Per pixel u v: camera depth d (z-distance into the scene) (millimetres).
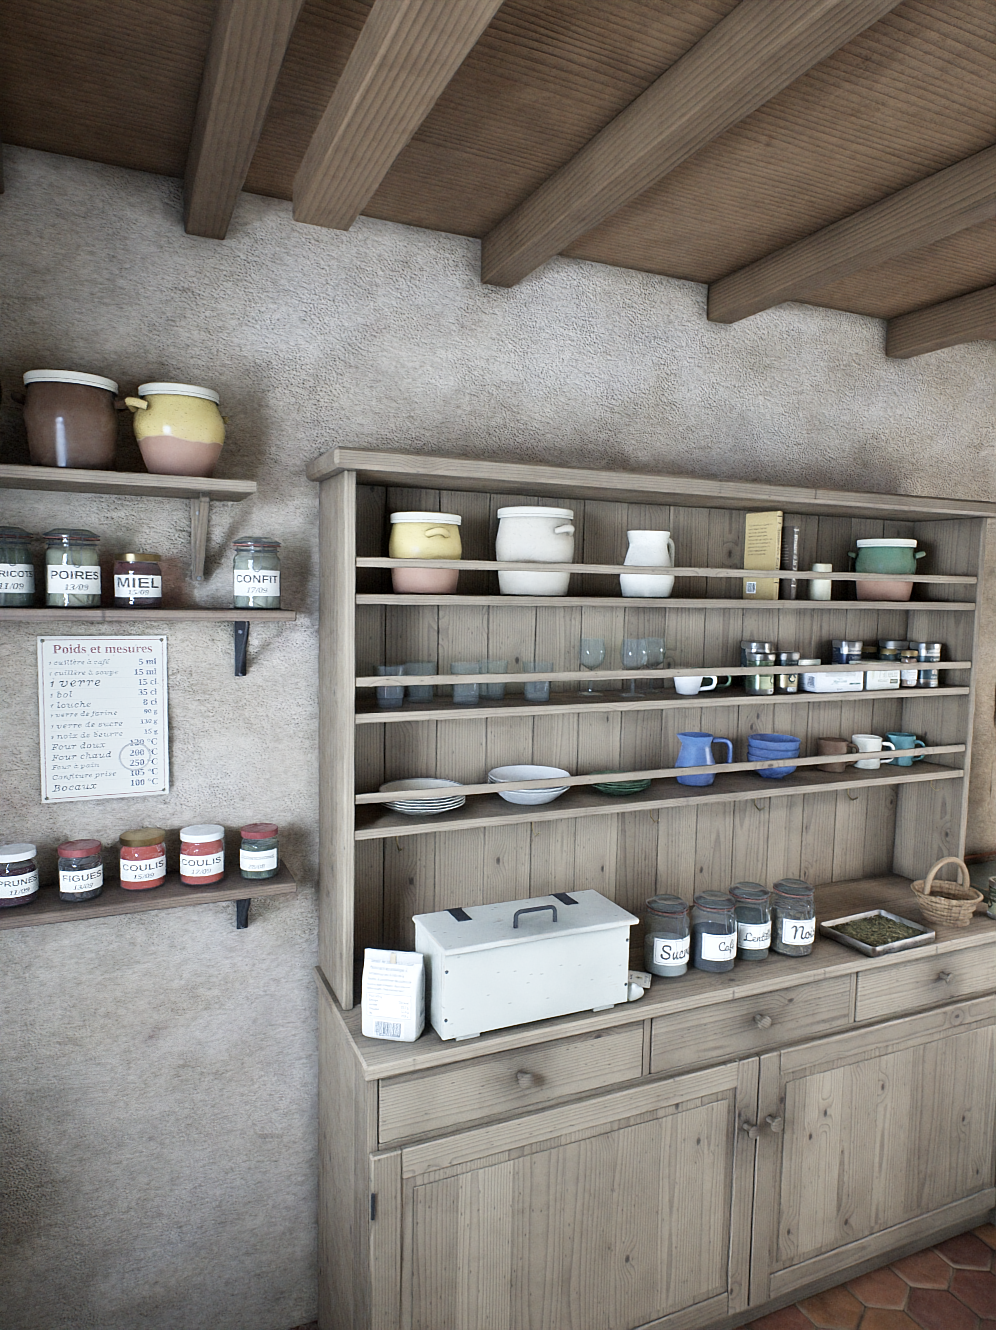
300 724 1981
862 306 2456
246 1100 1999
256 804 1948
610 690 2242
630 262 2157
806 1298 2199
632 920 1801
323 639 1900
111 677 1787
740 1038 1996
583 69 1360
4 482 1573
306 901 2018
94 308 1730
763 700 2188
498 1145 1734
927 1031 2236
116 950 1845
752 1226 2046
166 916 1881
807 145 1578
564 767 2223
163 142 1614
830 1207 2150
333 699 1825
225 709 1900
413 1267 1683
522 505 2107
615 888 2326
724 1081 1966
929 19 1229
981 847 2968
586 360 2178
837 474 2576
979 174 1586
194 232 1759
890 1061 2192
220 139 1387
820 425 2531
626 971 1832
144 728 1822
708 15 1228
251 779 1941
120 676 1794
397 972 1681
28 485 1615
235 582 1773
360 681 1750
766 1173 2045
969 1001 2300
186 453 1629
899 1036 2194
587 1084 1831
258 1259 2053
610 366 2212
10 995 1777
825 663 2559
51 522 1721
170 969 1902
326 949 1931
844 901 2493
